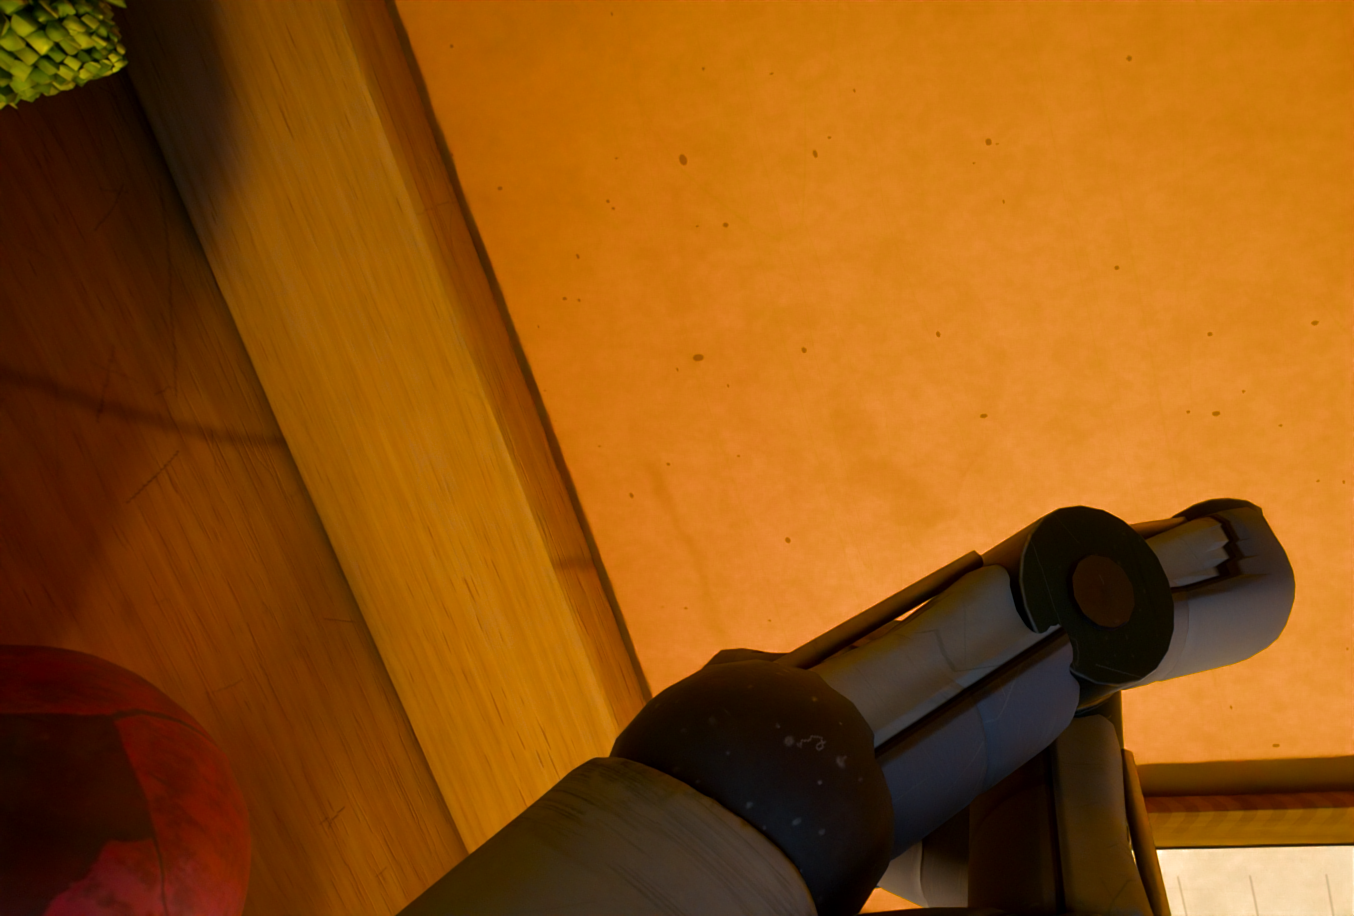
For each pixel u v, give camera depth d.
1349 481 0.244
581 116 0.258
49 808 0.163
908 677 0.099
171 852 0.174
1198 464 0.251
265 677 0.277
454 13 0.257
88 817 0.166
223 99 0.257
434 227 0.259
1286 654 0.262
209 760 0.191
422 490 0.282
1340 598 0.254
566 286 0.275
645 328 0.273
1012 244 0.244
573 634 0.288
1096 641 0.107
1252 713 0.270
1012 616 0.105
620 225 0.265
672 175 0.258
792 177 0.251
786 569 0.288
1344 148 0.221
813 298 0.260
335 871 0.288
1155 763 0.281
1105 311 0.244
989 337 0.252
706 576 0.295
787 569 0.288
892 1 0.232
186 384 0.268
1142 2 0.220
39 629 0.232
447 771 0.316
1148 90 0.226
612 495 0.293
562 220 0.269
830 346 0.263
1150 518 0.258
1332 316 0.232
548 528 0.281
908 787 0.093
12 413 0.233
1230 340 0.239
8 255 0.236
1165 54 0.223
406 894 0.307
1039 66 0.229
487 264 0.278
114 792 0.170
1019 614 0.105
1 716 0.169
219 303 0.278
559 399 0.287
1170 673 0.119
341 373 0.276
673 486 0.288
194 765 0.185
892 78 0.238
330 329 0.272
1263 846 0.271
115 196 0.257
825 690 0.093
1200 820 0.273
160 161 0.268
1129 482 0.256
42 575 0.234
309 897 0.281
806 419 0.271
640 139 0.256
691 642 0.304
